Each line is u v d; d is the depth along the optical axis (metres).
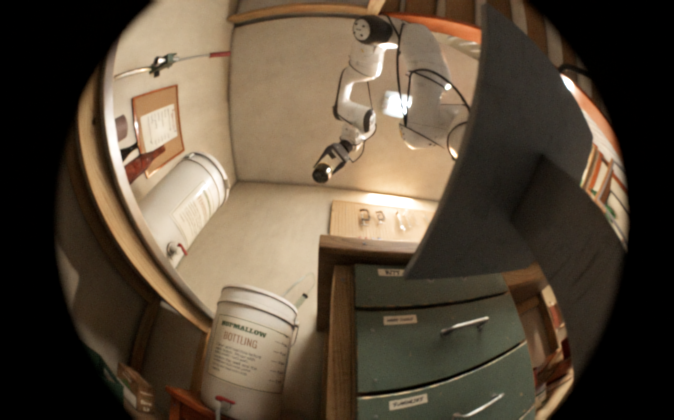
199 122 0.949
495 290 0.367
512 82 0.075
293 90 1.238
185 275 0.869
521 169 0.126
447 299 0.353
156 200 0.385
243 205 1.474
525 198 0.142
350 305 0.359
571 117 0.060
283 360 0.443
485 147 0.120
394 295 0.359
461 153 0.131
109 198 0.162
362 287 0.369
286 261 1.111
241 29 0.784
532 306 0.809
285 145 1.554
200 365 0.446
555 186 0.093
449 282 0.390
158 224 0.368
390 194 1.869
